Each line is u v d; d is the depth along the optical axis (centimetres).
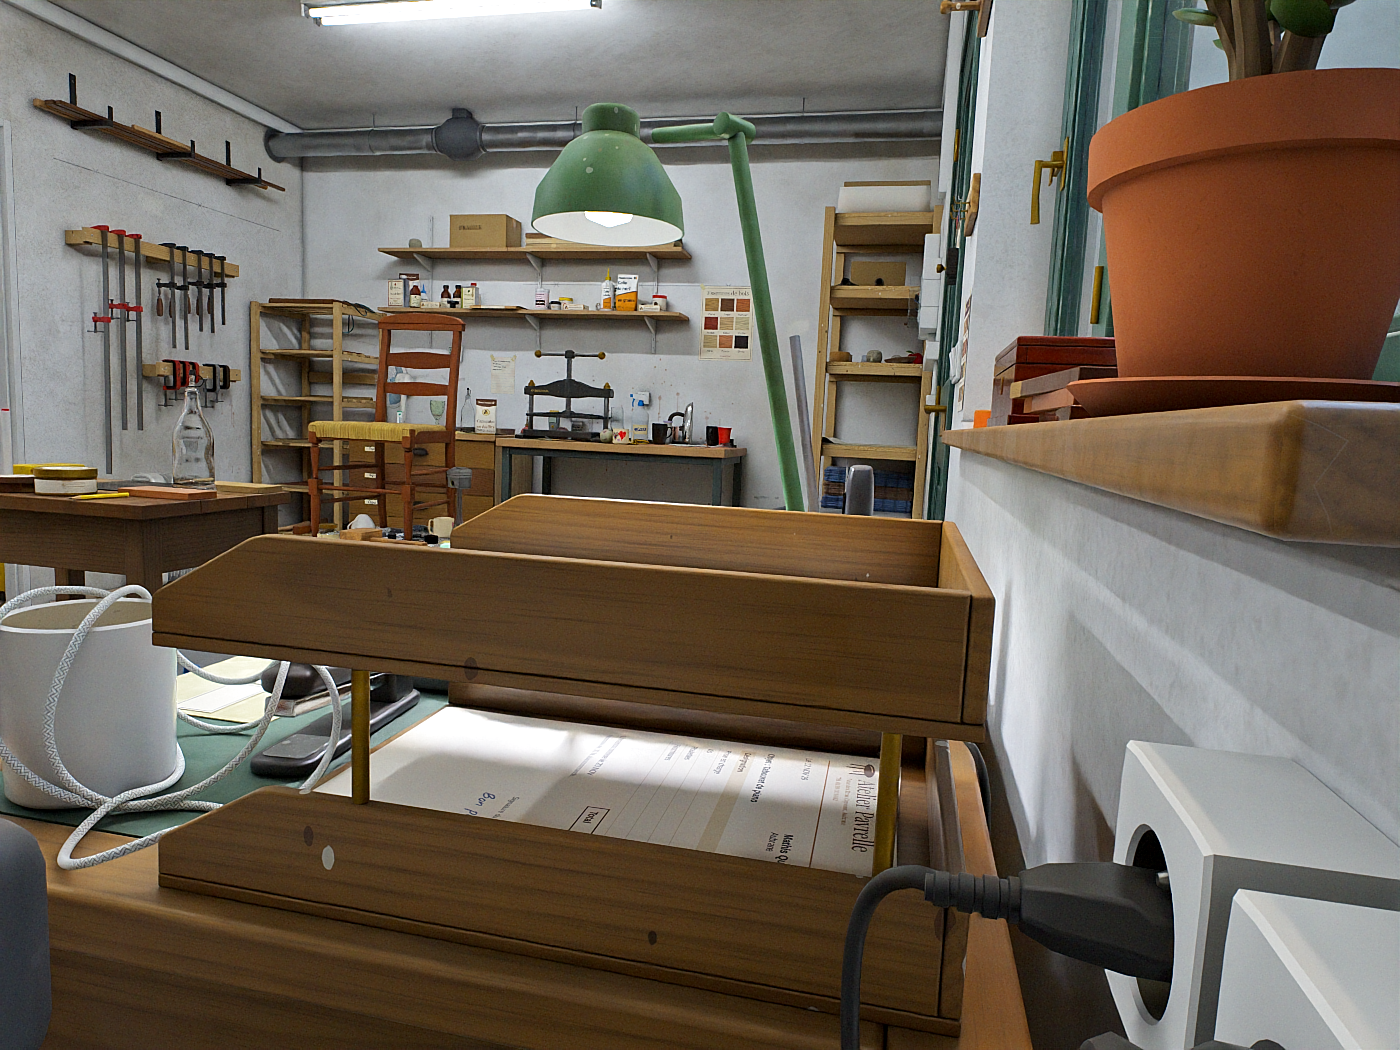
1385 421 14.7
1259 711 23.4
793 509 66.5
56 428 385.2
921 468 392.6
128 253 414.2
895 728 29.5
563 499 57.2
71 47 379.9
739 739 56.2
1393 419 14.7
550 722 57.1
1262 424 15.7
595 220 79.8
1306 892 15.9
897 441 463.8
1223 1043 13.1
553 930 33.2
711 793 47.2
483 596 32.4
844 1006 25.4
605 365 495.7
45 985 11.9
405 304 498.9
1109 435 27.5
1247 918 14.3
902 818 45.7
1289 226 30.8
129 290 416.1
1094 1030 38.0
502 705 59.7
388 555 33.2
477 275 507.7
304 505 542.7
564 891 32.9
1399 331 41.3
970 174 192.3
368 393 531.1
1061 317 143.8
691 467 490.4
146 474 412.0
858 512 76.7
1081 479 31.8
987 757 84.6
